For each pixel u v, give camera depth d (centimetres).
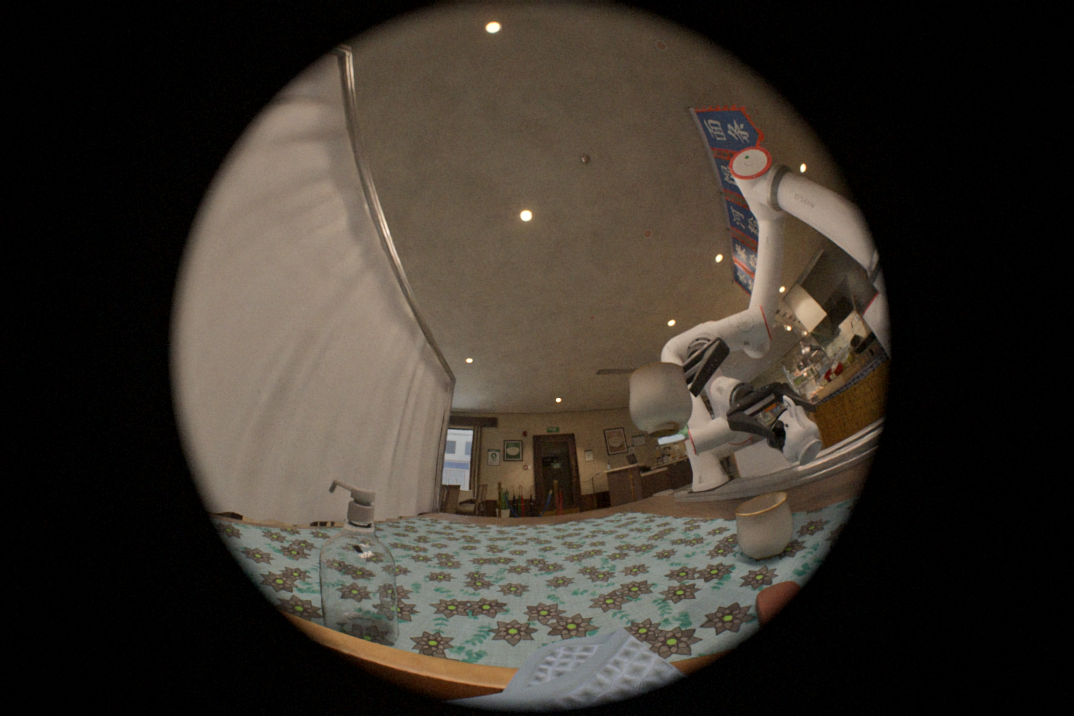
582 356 325.5
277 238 16.6
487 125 79.5
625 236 149.9
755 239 88.6
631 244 155.8
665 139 76.4
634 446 477.1
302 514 17.3
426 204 121.0
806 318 133.5
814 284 109.7
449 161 97.2
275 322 20.3
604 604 11.9
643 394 21.5
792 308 160.9
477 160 99.7
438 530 48.0
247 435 11.9
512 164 104.4
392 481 57.5
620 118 71.4
